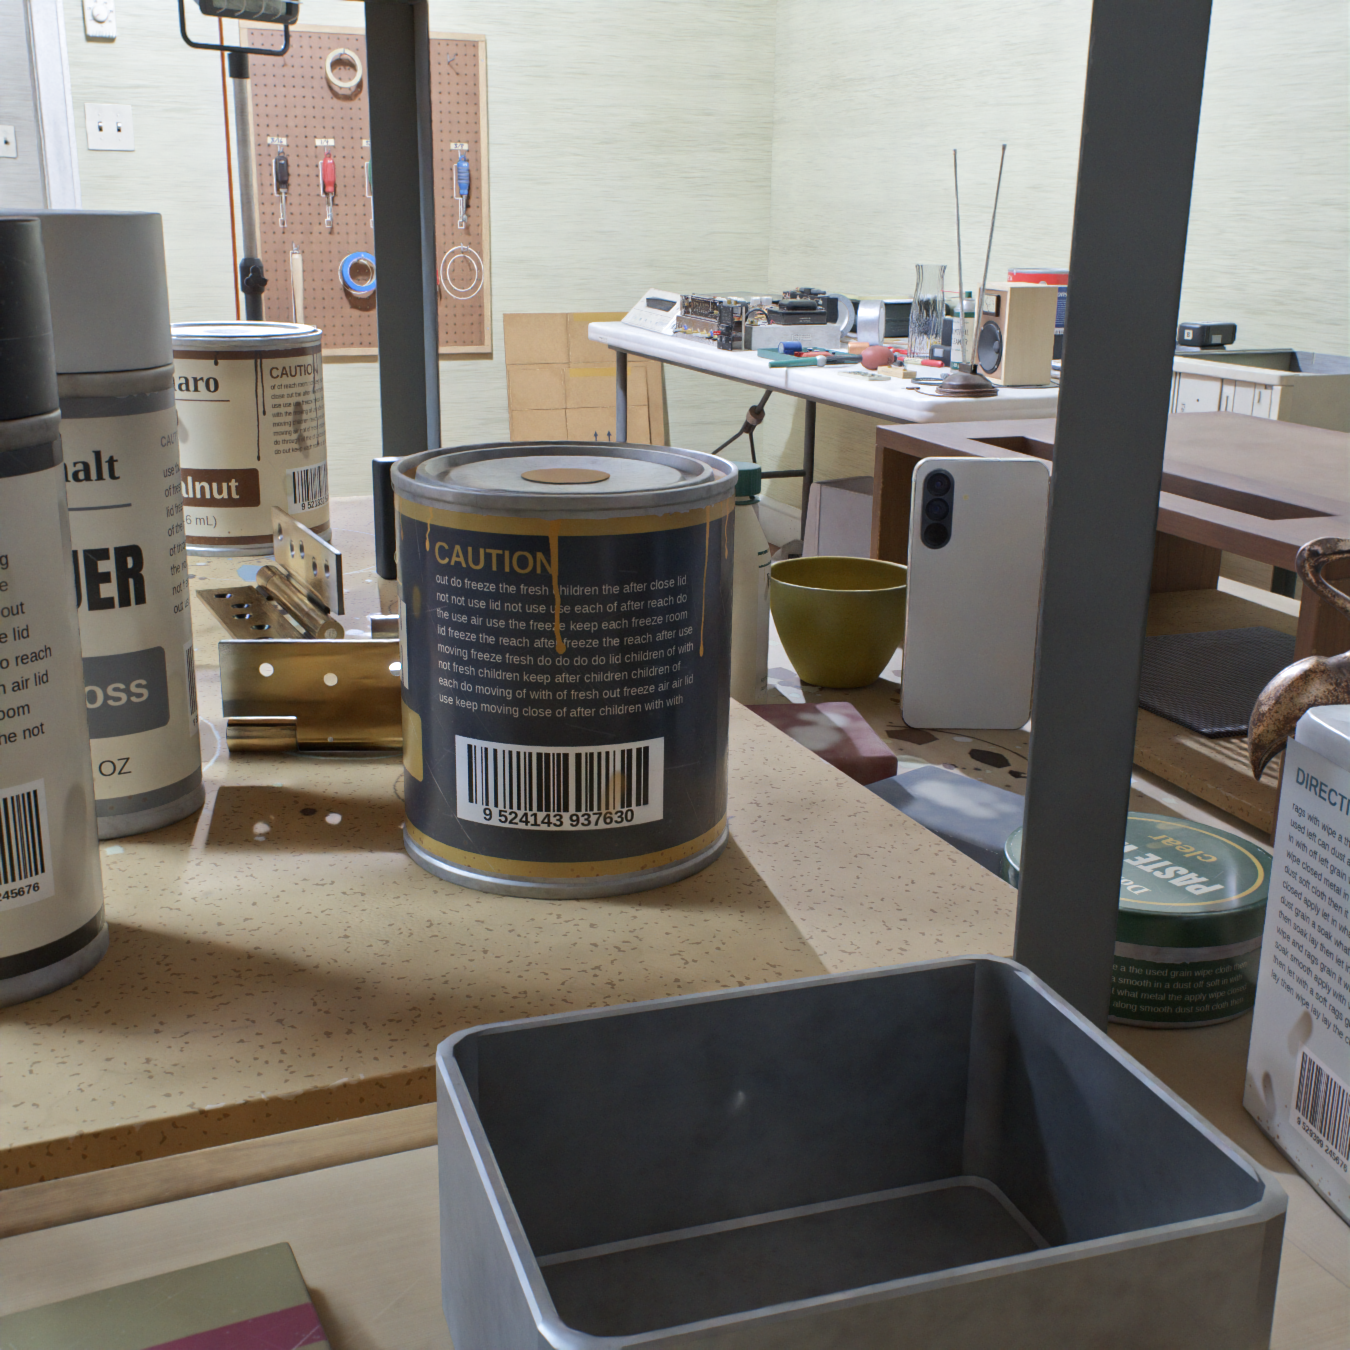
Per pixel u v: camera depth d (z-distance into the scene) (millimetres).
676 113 4911
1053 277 3570
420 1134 335
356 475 4832
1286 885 535
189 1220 307
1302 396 2550
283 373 931
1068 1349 224
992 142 3978
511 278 4852
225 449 926
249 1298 273
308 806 565
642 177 4923
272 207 4525
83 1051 405
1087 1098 280
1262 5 3132
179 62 4361
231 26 4385
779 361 3377
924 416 2920
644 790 491
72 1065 398
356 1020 421
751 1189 301
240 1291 275
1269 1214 230
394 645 603
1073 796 449
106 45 4285
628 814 491
